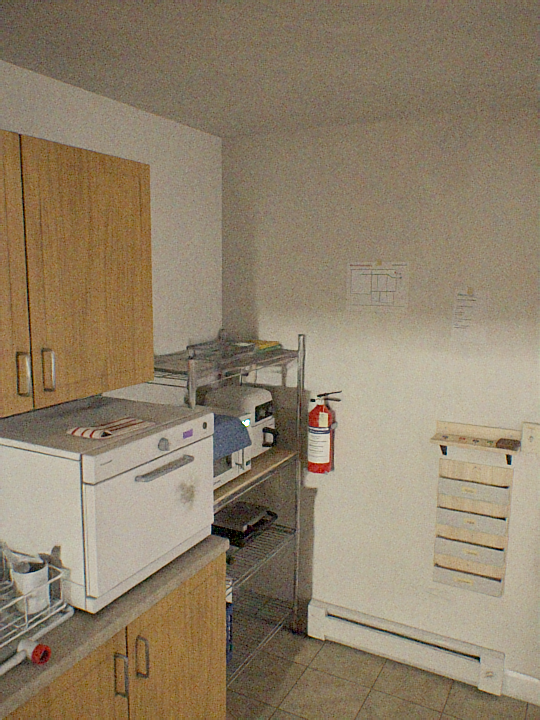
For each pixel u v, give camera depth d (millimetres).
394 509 2762
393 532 2779
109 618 1573
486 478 2542
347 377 2783
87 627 1533
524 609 2549
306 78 1987
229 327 3046
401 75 1947
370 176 2609
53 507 1586
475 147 2397
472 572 2624
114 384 1921
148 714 1736
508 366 2449
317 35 1619
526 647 2566
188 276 2779
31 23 1558
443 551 2622
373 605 2877
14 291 1562
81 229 1745
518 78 1965
